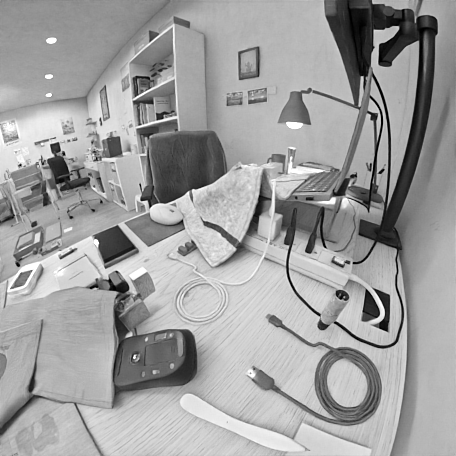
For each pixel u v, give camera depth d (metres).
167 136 0.979
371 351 0.155
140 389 0.123
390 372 0.126
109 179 2.514
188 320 0.214
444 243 0.177
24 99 1.714
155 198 1.146
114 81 1.919
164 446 0.088
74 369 0.132
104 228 1.904
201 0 0.730
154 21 1.036
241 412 0.120
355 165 0.801
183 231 0.408
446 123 0.190
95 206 2.573
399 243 0.329
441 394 0.069
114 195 2.547
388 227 0.344
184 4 0.805
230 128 1.196
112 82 1.967
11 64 0.746
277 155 0.884
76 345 0.157
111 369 0.129
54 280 0.253
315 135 0.868
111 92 2.101
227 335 0.196
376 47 0.441
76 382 0.120
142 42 0.959
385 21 0.139
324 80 0.685
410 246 0.309
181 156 1.068
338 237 0.363
